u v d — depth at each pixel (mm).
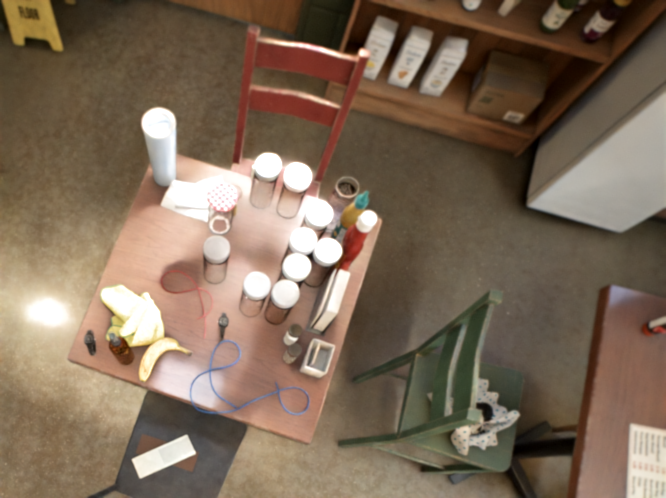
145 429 1275
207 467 1258
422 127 1956
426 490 1697
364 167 1929
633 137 1453
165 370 996
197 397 986
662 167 1519
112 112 1966
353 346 1792
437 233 1878
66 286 1827
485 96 1753
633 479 960
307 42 1970
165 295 1026
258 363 1000
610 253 1868
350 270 1039
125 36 2034
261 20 1997
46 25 1925
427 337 1800
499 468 1263
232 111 1971
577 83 1630
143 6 2062
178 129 1954
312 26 1899
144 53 2019
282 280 904
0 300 1815
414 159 1937
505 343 1798
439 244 1870
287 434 973
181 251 1044
